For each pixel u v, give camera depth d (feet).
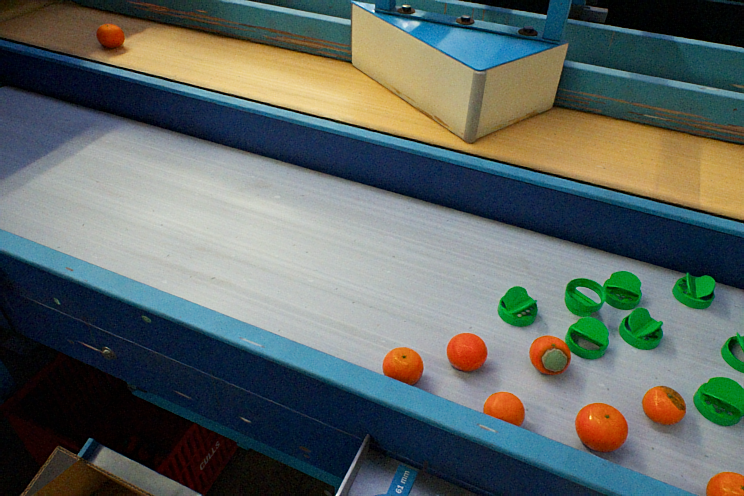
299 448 3.004
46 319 3.372
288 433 2.954
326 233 3.778
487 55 3.761
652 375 2.973
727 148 3.972
